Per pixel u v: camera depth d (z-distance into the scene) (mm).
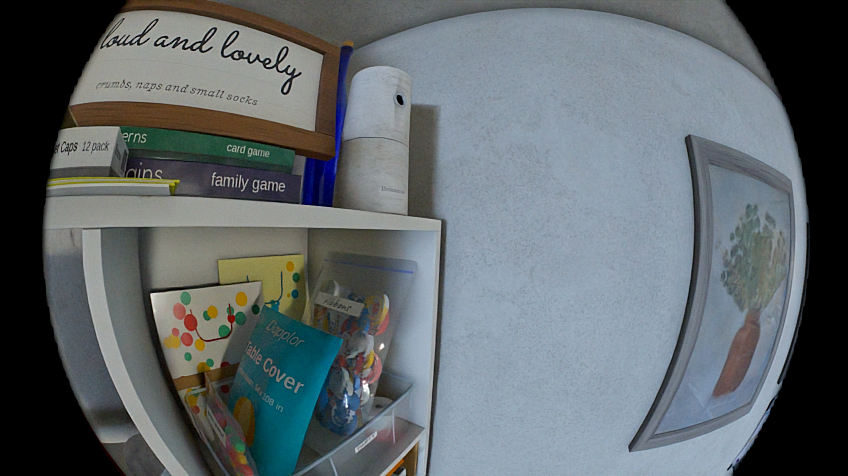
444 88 411
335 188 290
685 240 226
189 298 239
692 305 201
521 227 364
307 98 262
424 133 432
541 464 323
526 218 360
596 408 289
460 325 410
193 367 216
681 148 216
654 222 259
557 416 323
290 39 223
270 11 278
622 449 239
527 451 341
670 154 231
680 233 232
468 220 401
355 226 220
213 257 305
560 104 320
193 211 90
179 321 214
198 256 276
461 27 386
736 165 127
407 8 364
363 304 352
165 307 194
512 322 370
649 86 229
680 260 232
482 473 382
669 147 230
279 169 225
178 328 210
